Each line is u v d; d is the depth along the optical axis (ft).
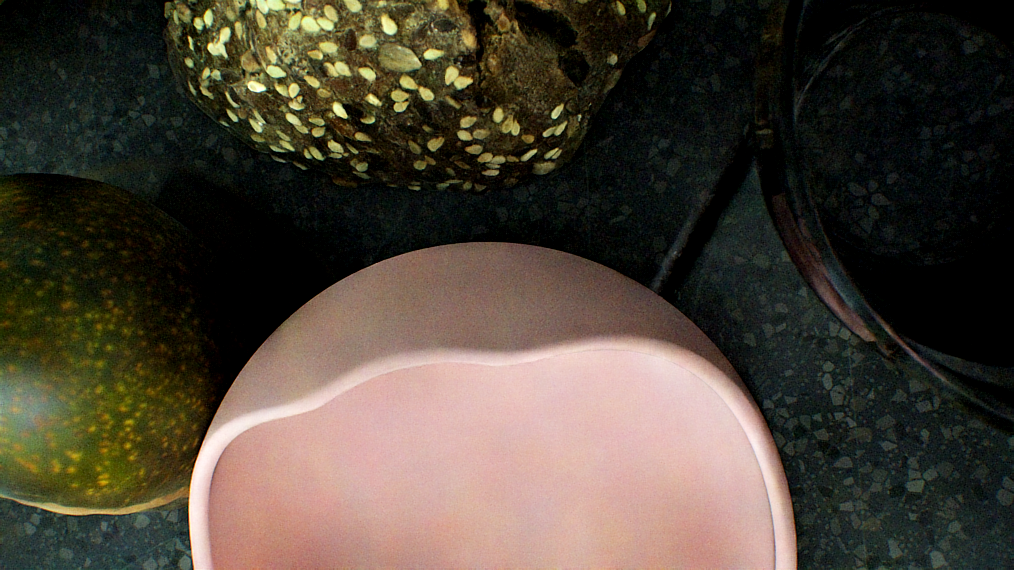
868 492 0.927
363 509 0.928
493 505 0.912
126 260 0.762
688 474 0.886
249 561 0.876
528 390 0.899
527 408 0.901
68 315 0.729
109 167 0.999
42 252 0.736
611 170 0.936
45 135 1.008
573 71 0.879
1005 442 0.908
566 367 0.893
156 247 0.787
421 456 0.917
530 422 0.901
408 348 0.690
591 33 0.859
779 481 0.747
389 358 0.691
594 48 0.867
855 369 0.920
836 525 0.933
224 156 0.985
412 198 0.963
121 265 0.758
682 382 0.870
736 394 0.735
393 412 0.917
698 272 0.933
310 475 0.927
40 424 0.734
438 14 0.811
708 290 0.933
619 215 0.938
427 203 0.961
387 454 0.921
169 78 0.986
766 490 0.787
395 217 0.967
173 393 0.779
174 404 0.783
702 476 0.883
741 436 0.821
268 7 0.837
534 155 0.884
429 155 0.872
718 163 0.923
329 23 0.826
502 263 0.736
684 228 0.932
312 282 0.980
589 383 0.892
